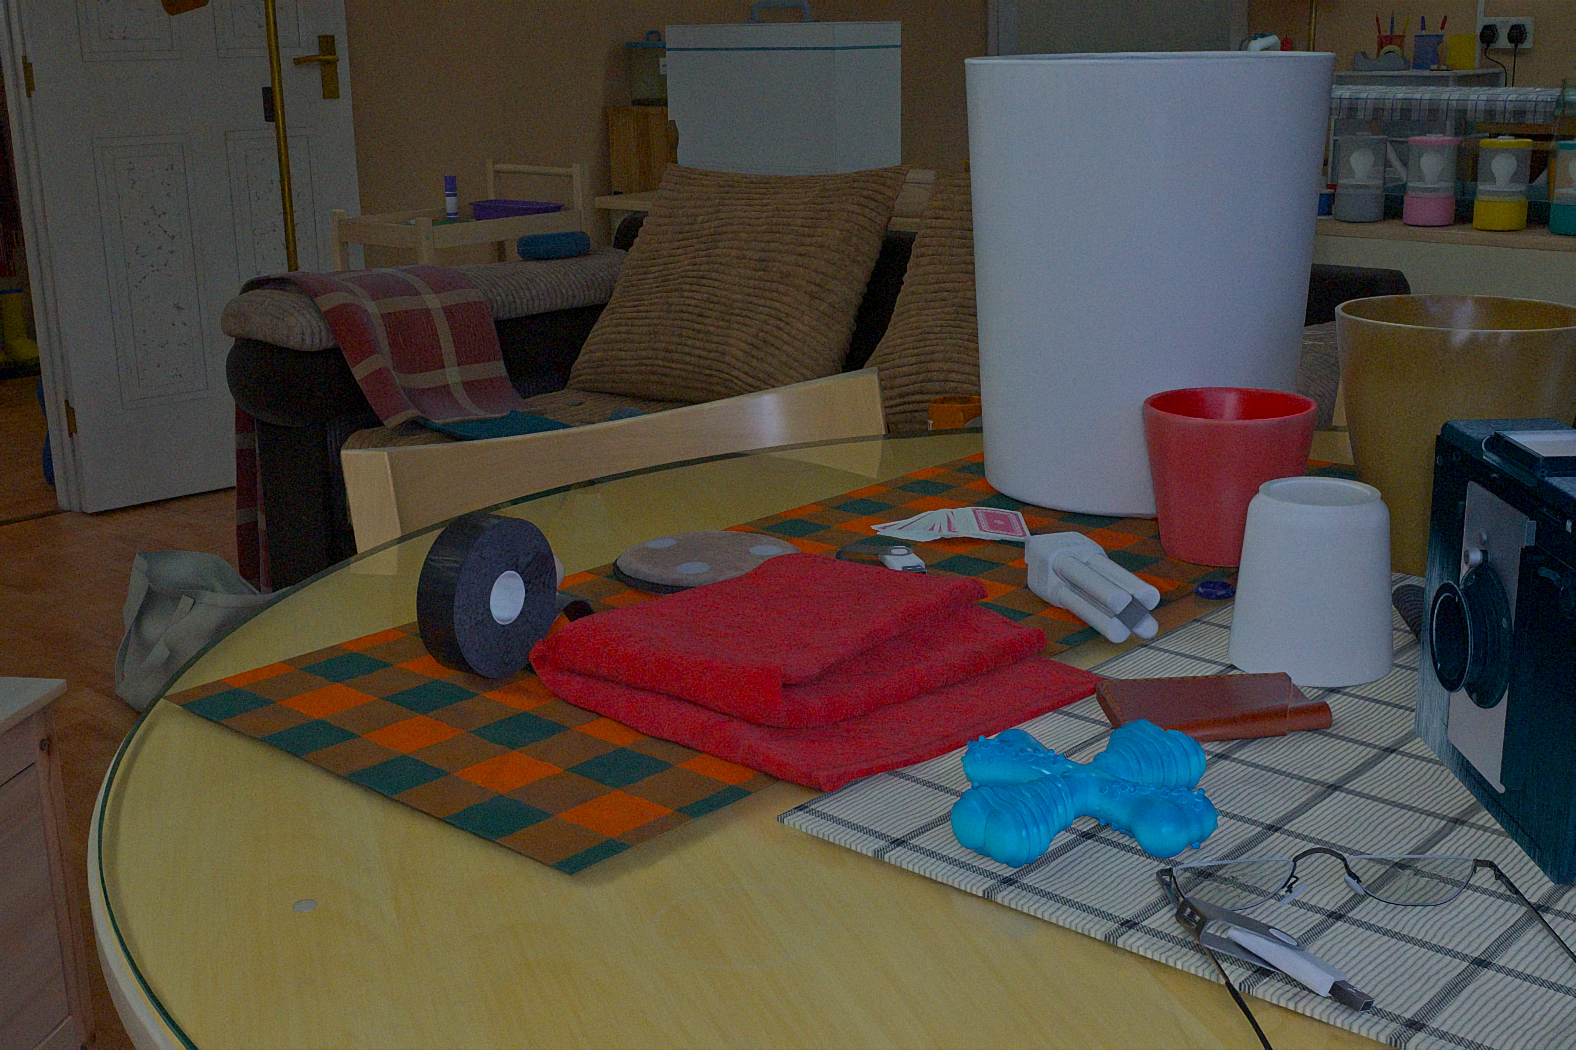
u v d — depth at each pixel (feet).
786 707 2.787
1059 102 3.866
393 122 15.790
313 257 14.960
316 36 14.623
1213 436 3.610
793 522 4.133
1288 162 3.914
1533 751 2.402
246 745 2.965
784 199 10.218
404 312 10.108
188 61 13.973
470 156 16.452
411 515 4.392
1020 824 2.380
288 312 9.772
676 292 10.334
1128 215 3.874
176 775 2.851
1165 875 2.272
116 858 2.568
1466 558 2.492
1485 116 12.761
